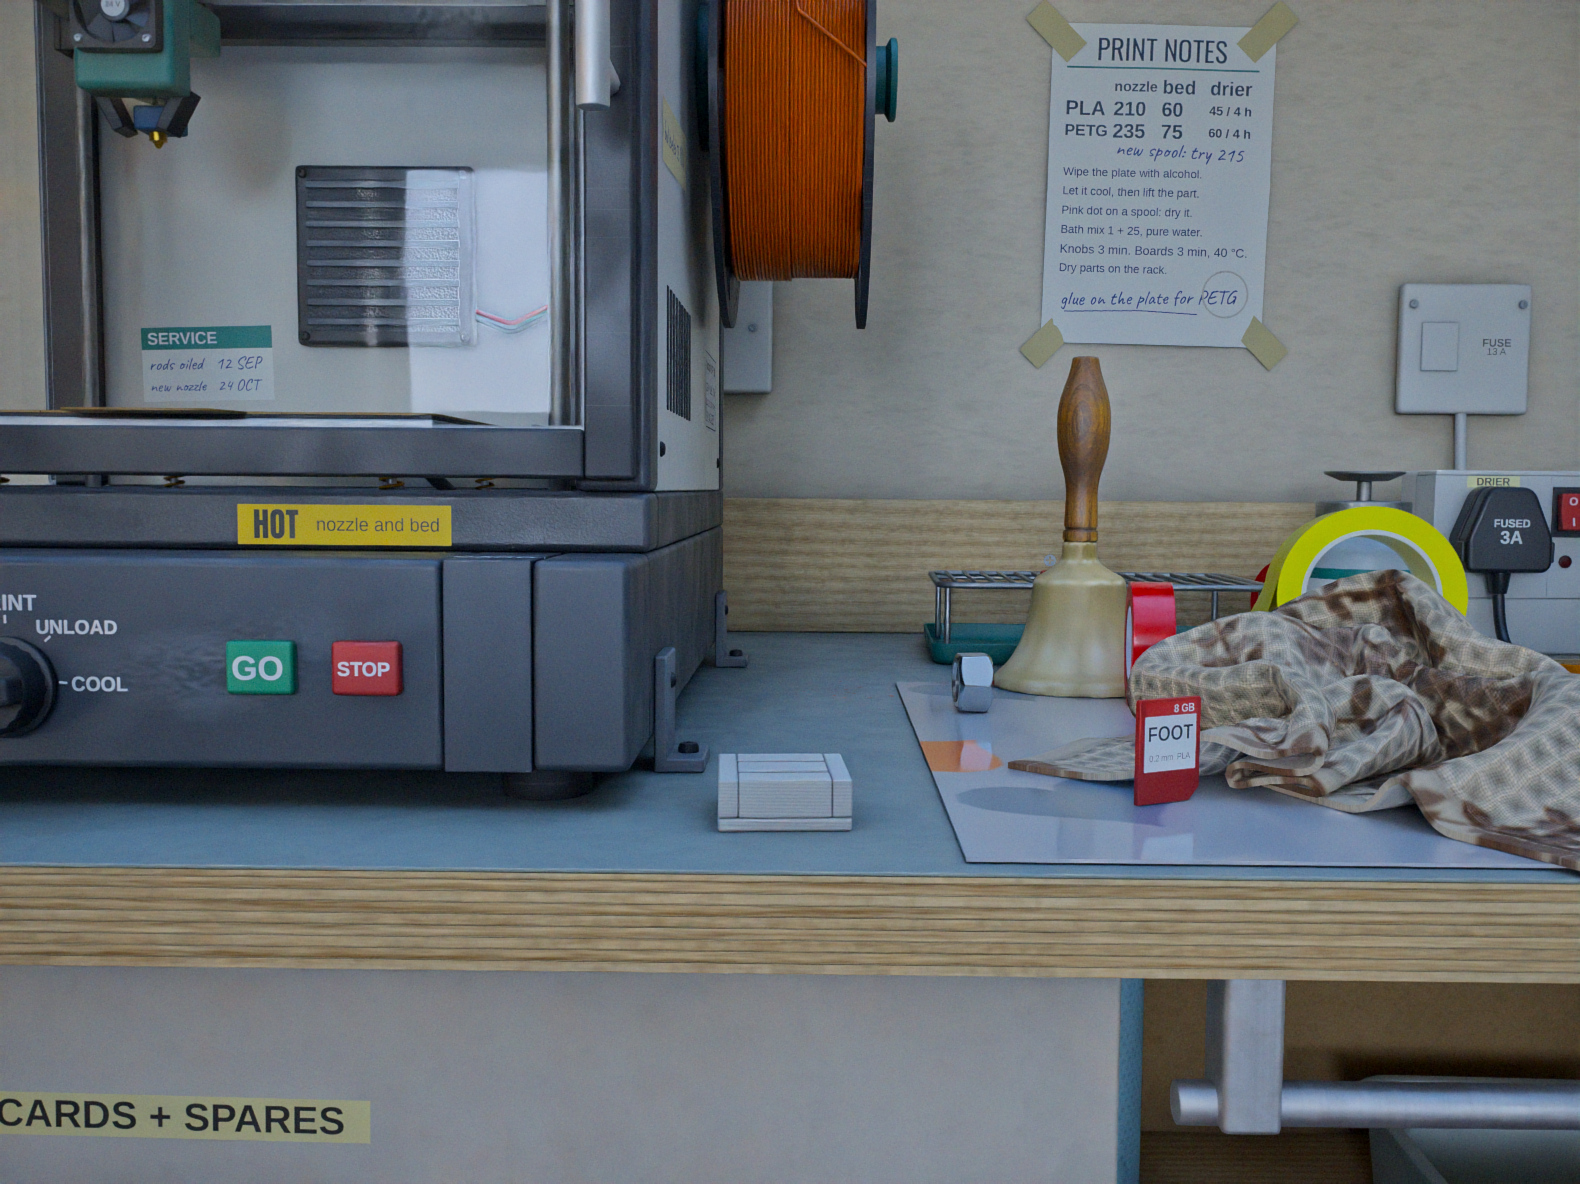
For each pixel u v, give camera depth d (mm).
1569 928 360
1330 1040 970
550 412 507
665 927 363
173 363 816
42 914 364
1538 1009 967
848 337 965
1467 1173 890
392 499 466
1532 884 359
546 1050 387
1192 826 405
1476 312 947
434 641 419
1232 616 533
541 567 417
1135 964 362
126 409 509
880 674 745
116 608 419
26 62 958
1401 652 510
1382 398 964
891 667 774
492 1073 388
